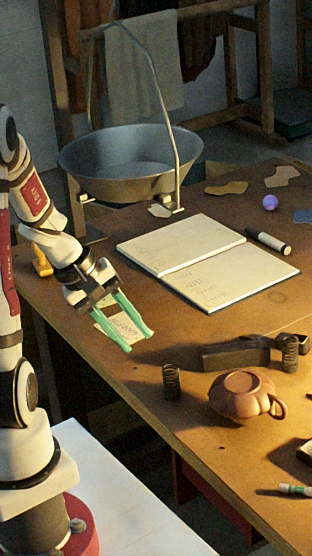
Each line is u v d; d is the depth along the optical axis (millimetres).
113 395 2490
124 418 2445
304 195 2000
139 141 1649
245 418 1266
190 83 4744
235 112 4588
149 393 1407
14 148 958
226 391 1282
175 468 2254
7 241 962
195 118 4472
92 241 1878
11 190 1080
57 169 4484
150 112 4052
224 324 1563
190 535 1145
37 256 1770
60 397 2002
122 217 1980
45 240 1198
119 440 2595
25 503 1004
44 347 1948
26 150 1048
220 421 1329
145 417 1395
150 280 1722
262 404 1268
